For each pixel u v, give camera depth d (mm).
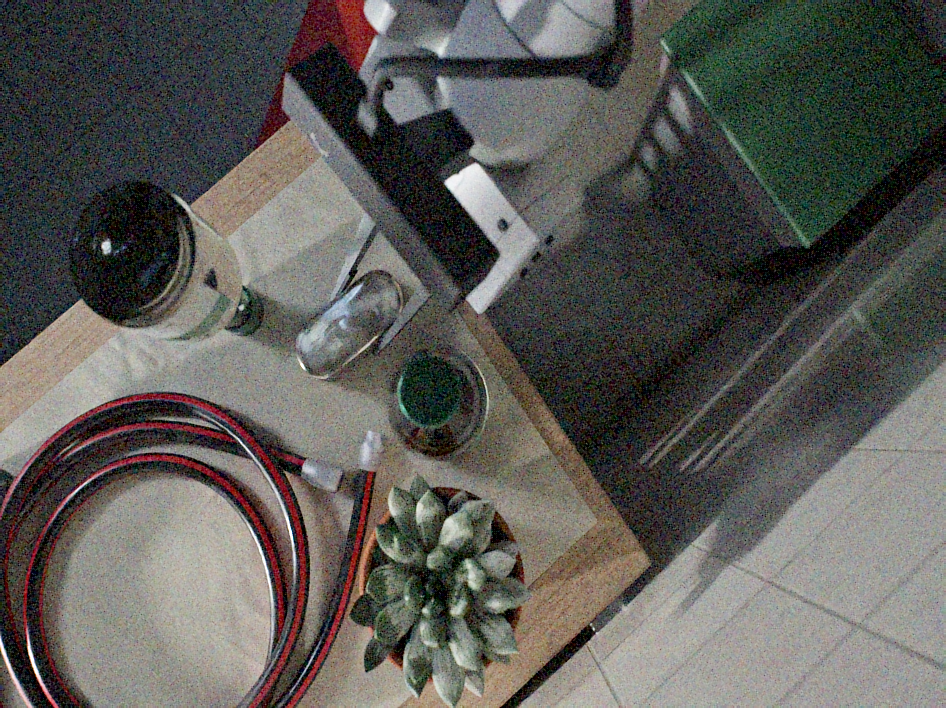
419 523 487
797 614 374
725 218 1308
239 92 1589
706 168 1258
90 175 1572
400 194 368
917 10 1181
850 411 559
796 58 1120
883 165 1106
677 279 1558
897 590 327
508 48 375
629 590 600
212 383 585
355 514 563
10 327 1543
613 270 1559
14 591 570
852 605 344
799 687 322
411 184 371
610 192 1574
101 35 1599
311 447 581
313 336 559
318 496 577
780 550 450
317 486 566
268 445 572
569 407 1533
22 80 1590
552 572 574
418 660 477
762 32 1123
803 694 316
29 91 1588
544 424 584
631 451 1132
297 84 369
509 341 1545
